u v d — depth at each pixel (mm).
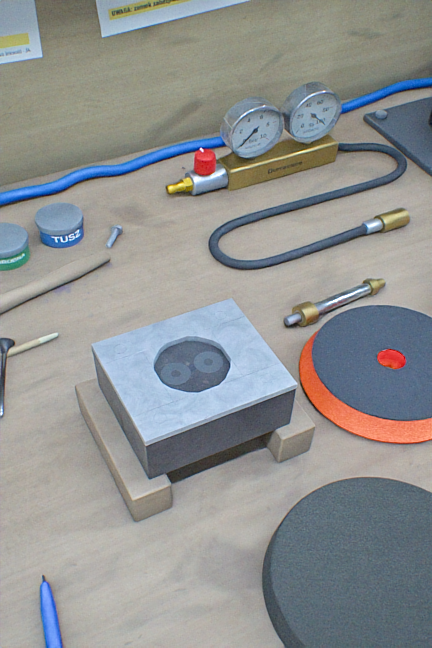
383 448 604
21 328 688
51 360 662
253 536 550
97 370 571
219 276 740
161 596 518
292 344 680
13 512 560
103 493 572
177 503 567
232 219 802
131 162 850
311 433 577
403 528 524
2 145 799
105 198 823
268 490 576
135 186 839
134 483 534
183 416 509
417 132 905
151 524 555
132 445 548
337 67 928
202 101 873
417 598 490
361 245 776
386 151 884
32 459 592
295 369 659
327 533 520
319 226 796
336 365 628
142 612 510
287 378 533
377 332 655
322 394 617
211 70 848
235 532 552
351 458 597
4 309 694
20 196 804
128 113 840
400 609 485
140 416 508
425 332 656
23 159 823
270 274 743
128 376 532
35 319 696
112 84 804
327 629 476
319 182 850
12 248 723
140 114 848
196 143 879
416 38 952
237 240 778
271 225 796
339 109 825
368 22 898
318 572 501
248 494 573
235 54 846
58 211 763
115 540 546
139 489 531
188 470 587
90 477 581
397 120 923
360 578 499
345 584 496
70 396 635
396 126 914
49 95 780
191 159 877
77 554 538
